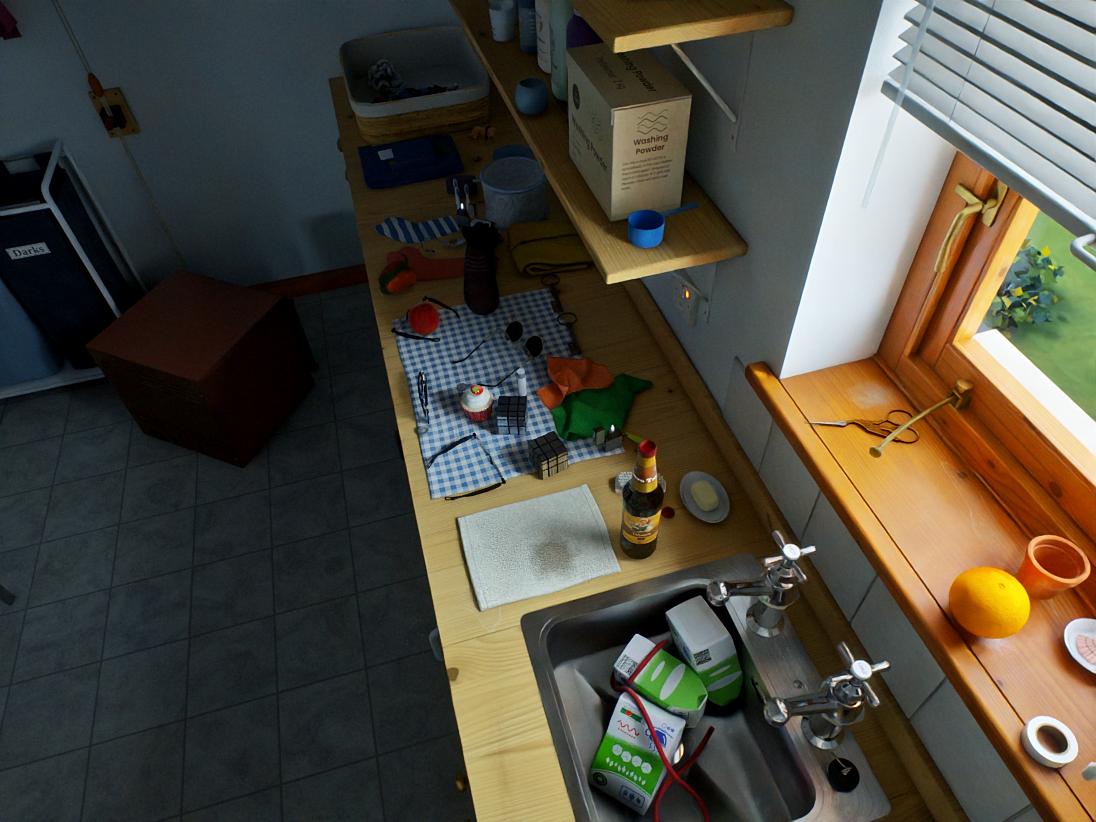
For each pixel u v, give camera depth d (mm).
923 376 1105
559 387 1544
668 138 1152
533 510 1366
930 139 920
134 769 1959
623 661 1223
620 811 1169
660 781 1133
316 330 3130
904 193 973
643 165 1174
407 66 2682
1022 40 658
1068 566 898
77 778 1950
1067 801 760
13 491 2613
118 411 2857
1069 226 643
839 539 1100
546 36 1575
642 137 1138
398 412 1554
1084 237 620
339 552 2385
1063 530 918
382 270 1891
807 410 1135
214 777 1937
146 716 2053
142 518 2510
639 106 1102
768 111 1034
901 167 940
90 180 2719
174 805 1895
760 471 1315
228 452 2580
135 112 2598
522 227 1908
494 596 1250
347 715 2031
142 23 2416
